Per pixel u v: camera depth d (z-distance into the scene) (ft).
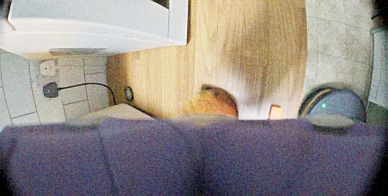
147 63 0.880
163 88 0.834
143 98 0.981
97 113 0.807
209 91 0.549
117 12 0.272
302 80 0.399
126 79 1.085
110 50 0.720
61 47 0.369
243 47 0.520
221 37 0.565
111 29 0.288
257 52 0.490
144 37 0.434
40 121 0.675
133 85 1.032
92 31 0.271
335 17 1.415
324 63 1.914
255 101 0.535
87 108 1.202
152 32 0.408
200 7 0.585
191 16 0.625
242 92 0.563
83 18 0.197
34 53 0.316
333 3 1.318
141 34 0.384
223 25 0.546
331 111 1.465
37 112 0.648
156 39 0.482
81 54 0.719
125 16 0.299
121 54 1.075
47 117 0.751
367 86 1.120
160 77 0.831
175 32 0.524
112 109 0.915
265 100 0.508
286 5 0.363
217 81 0.622
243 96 0.563
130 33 0.358
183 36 0.585
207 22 0.585
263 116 0.523
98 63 1.266
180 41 0.571
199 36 0.626
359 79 1.289
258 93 0.522
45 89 0.643
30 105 0.577
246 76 0.539
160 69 0.818
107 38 0.385
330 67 1.826
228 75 0.586
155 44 0.608
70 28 0.203
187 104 0.584
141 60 0.914
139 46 0.652
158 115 0.916
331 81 1.860
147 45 0.631
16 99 0.434
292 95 0.434
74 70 1.006
